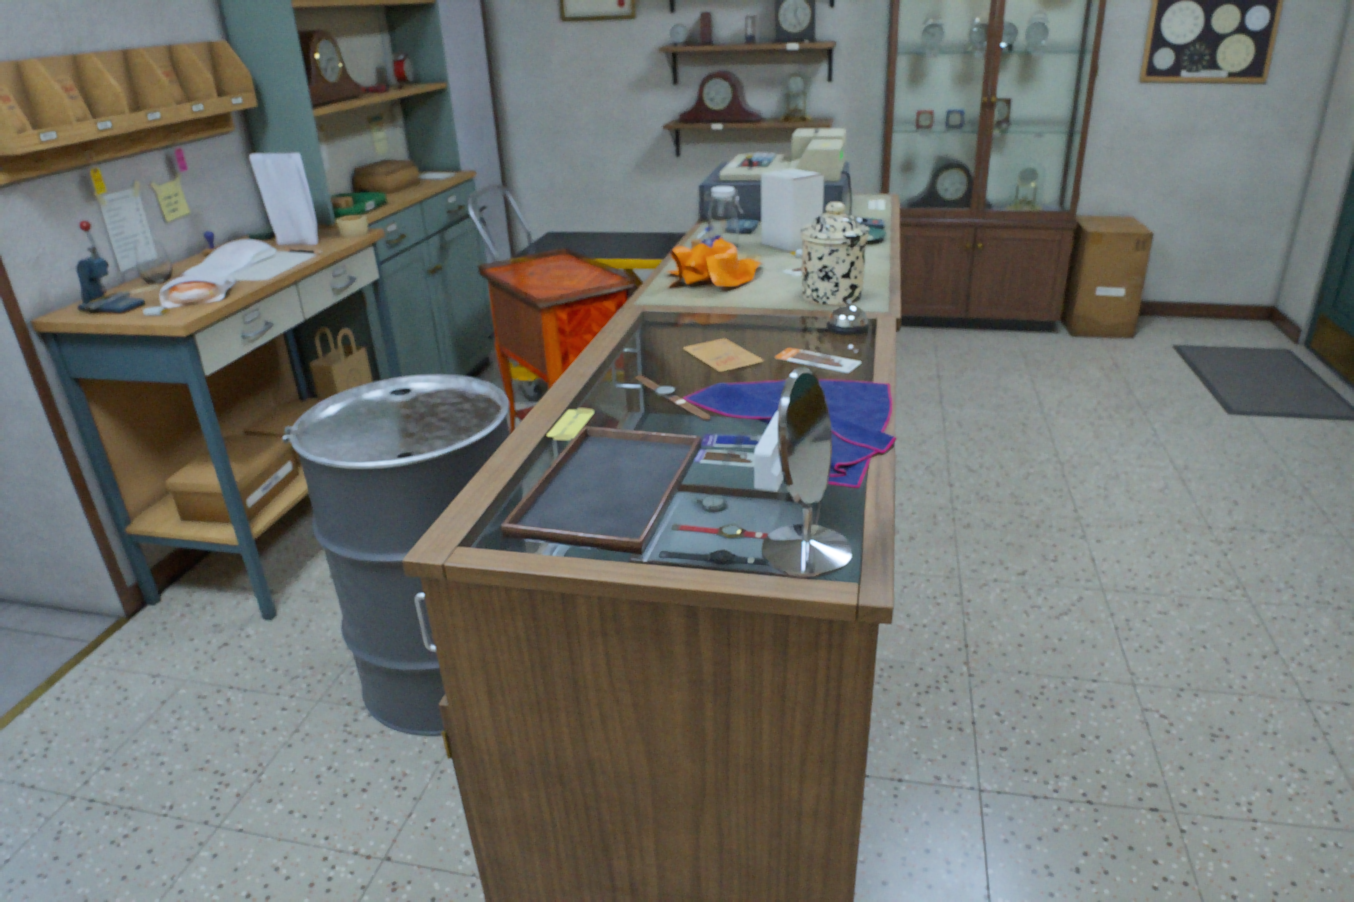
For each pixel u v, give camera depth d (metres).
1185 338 4.247
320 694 2.233
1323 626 2.310
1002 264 4.234
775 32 4.186
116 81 2.366
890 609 0.988
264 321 2.392
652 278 2.184
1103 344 4.209
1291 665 2.183
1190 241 4.348
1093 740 1.999
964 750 1.991
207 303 2.222
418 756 2.036
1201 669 2.189
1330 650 2.225
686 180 4.743
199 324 2.128
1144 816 1.804
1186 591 2.475
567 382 1.605
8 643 2.450
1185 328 4.371
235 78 2.729
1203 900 1.625
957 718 2.081
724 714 1.130
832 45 4.086
